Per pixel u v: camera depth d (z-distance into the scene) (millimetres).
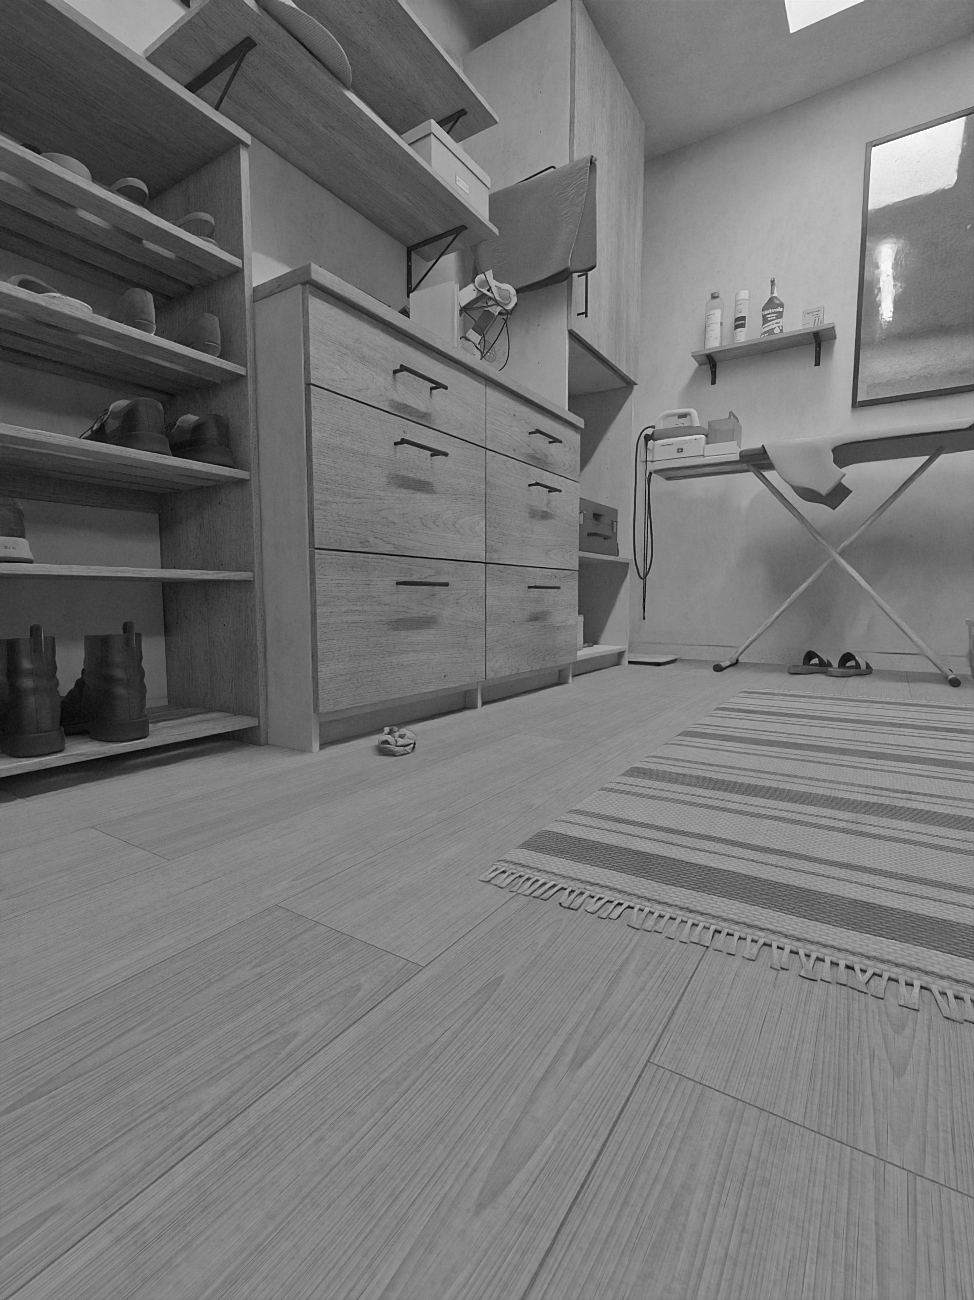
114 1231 302
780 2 2217
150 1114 371
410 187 1764
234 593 1288
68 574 968
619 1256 291
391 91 1844
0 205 1004
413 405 1394
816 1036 437
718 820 845
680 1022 451
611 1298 274
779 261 2747
